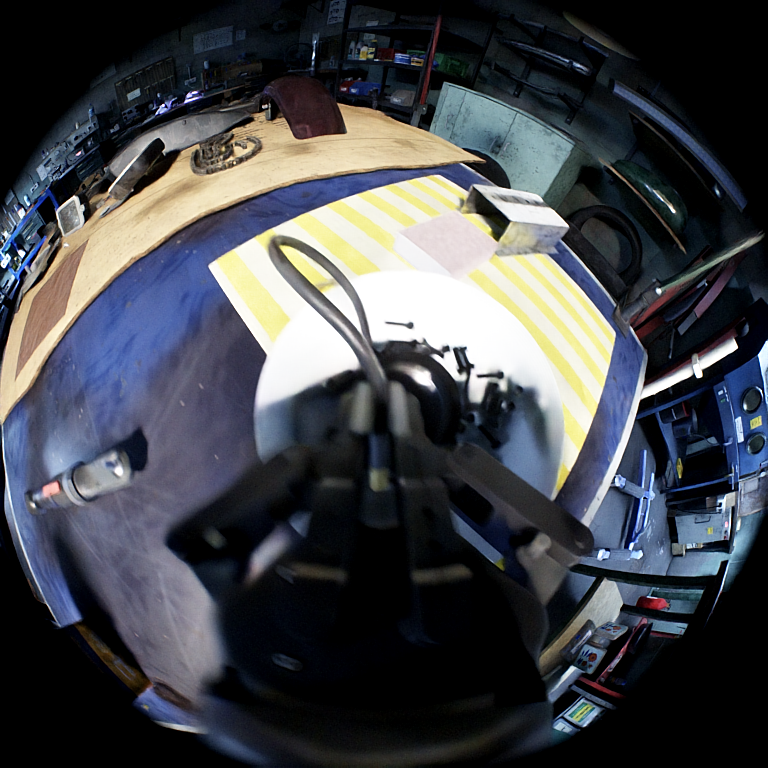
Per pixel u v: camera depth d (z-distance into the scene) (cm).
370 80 150.9
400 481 7.2
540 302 25.6
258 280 21.1
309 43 123.7
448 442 14.8
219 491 6.3
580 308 27.2
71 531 8.0
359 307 17.3
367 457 9.9
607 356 25.1
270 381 15.0
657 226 70.8
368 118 45.0
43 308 13.7
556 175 81.8
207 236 22.8
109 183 28.0
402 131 41.8
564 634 41.0
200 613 10.1
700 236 41.3
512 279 26.1
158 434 15.0
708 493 49.0
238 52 97.6
